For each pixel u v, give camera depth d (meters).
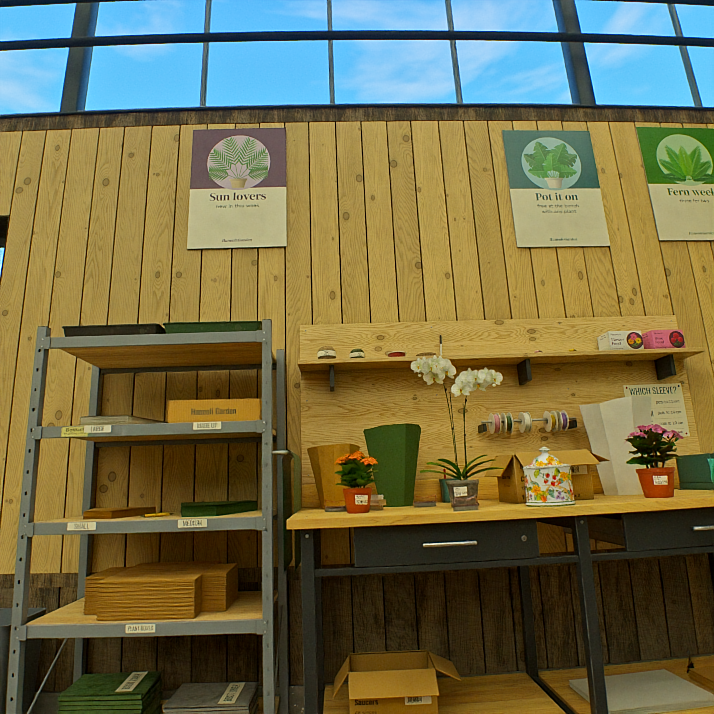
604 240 2.647
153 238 2.581
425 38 2.801
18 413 2.358
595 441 2.174
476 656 2.179
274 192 2.650
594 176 2.735
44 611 2.066
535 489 1.676
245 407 1.958
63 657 2.123
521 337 2.500
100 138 2.707
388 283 2.564
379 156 2.731
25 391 2.383
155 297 2.509
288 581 2.245
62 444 2.331
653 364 2.490
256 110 2.772
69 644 2.136
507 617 2.220
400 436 2.070
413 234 2.631
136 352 2.113
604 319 2.536
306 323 2.502
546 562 1.621
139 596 1.753
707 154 2.796
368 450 2.120
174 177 2.665
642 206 2.716
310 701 1.500
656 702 1.698
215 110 2.765
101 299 2.498
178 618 1.743
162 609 1.744
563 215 2.673
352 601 2.234
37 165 2.659
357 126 2.770
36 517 2.252
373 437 2.105
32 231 2.578
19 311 2.471
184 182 2.659
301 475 2.334
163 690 2.112
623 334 2.377
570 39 2.828
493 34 2.799
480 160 2.745
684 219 2.693
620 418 2.088
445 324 2.503
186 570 1.949
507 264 2.610
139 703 1.759
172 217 2.612
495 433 2.388
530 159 2.745
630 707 1.678
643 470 1.795
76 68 2.814
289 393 2.420
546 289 2.584
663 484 1.757
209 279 2.539
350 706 1.699
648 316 2.548
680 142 2.808
